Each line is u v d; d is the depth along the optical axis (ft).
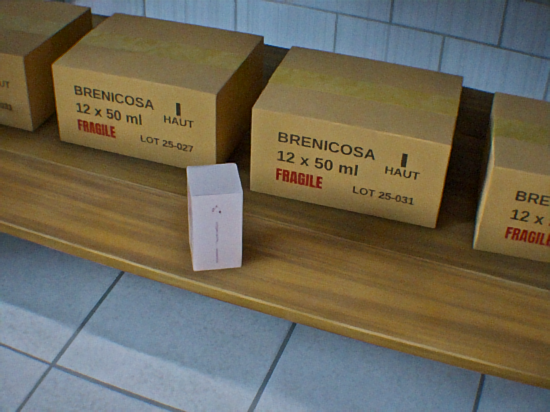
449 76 3.549
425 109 3.294
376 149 3.190
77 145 3.739
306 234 3.275
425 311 2.937
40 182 3.491
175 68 3.499
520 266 3.156
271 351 3.841
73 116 3.646
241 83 3.617
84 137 3.698
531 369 2.706
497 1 4.274
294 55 3.640
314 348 3.867
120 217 3.315
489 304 2.974
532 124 3.244
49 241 3.207
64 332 3.868
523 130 3.201
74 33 3.951
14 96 3.728
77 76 3.503
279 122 3.249
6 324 3.883
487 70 4.536
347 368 3.768
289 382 3.686
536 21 4.252
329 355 3.833
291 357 3.814
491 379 3.724
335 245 3.226
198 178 2.939
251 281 3.038
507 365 2.722
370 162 3.234
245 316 4.026
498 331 2.858
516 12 4.267
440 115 3.263
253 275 3.065
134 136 3.595
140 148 3.625
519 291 3.036
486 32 4.406
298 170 3.360
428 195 3.244
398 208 3.324
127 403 3.535
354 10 4.630
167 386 3.634
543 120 3.280
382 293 3.009
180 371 3.712
